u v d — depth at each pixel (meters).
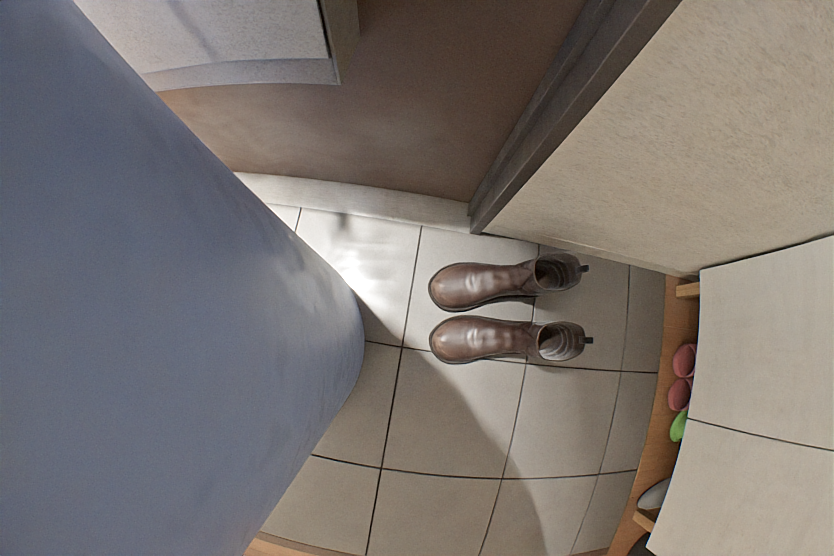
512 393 0.685
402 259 0.729
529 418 0.676
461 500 0.638
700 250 0.525
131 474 0.050
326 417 0.332
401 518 0.626
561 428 0.672
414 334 0.702
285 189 0.745
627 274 0.741
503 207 0.556
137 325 0.067
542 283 0.693
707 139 0.235
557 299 0.724
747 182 0.261
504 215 0.621
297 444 0.210
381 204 0.745
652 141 0.283
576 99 0.253
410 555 0.606
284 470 0.183
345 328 0.444
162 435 0.067
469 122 0.440
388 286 0.718
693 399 0.548
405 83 0.378
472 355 0.649
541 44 0.265
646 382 0.694
